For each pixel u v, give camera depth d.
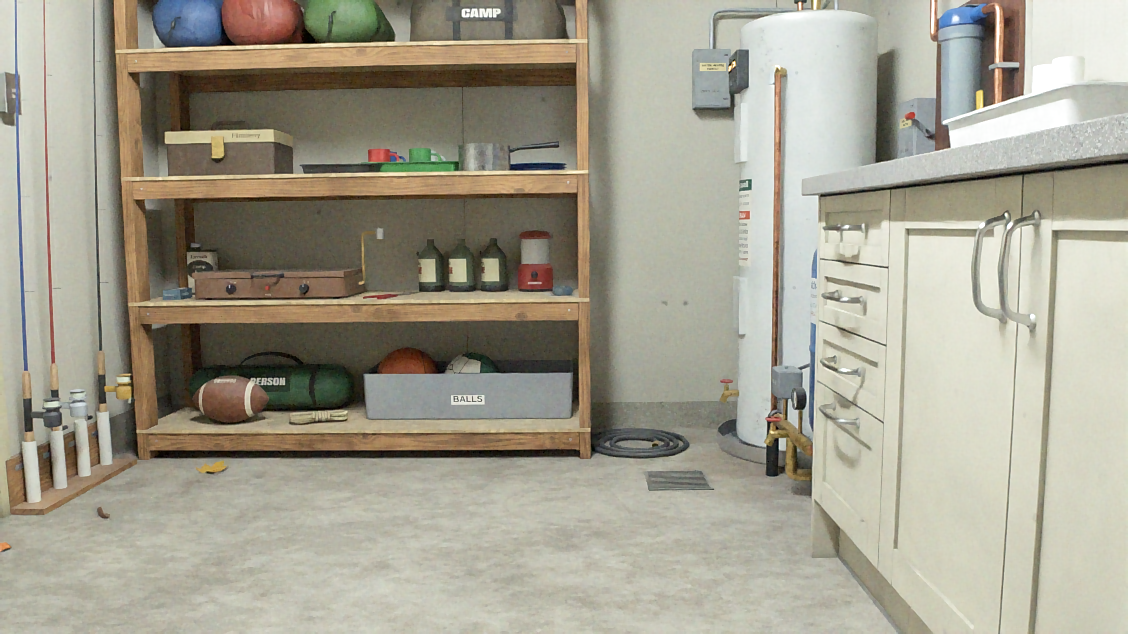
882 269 1.562
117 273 3.016
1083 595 0.942
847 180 1.635
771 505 2.437
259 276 2.899
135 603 1.808
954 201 1.258
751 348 2.947
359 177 2.854
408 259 3.362
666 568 1.996
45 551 2.100
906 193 1.443
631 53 3.275
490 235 3.351
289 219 3.348
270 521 2.335
